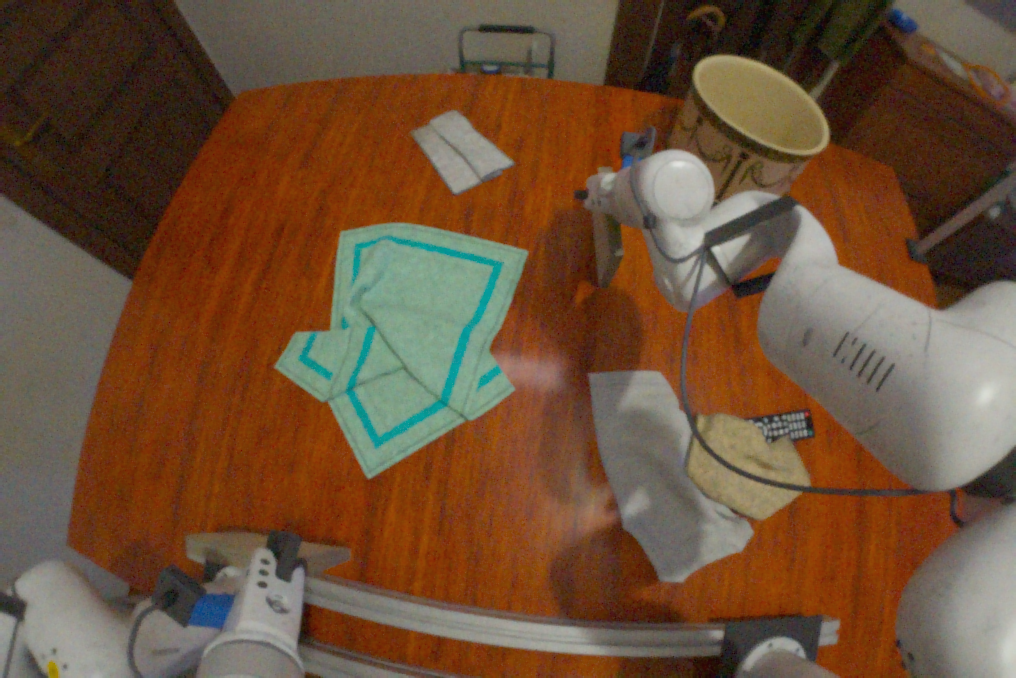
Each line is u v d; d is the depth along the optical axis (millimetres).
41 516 801
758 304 652
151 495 553
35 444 802
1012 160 818
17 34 468
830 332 182
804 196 731
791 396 604
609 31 1192
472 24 1224
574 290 658
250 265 682
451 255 675
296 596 257
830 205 728
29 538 741
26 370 768
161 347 636
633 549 541
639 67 1312
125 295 1167
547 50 1312
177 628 298
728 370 618
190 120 1280
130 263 1156
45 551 795
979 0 567
